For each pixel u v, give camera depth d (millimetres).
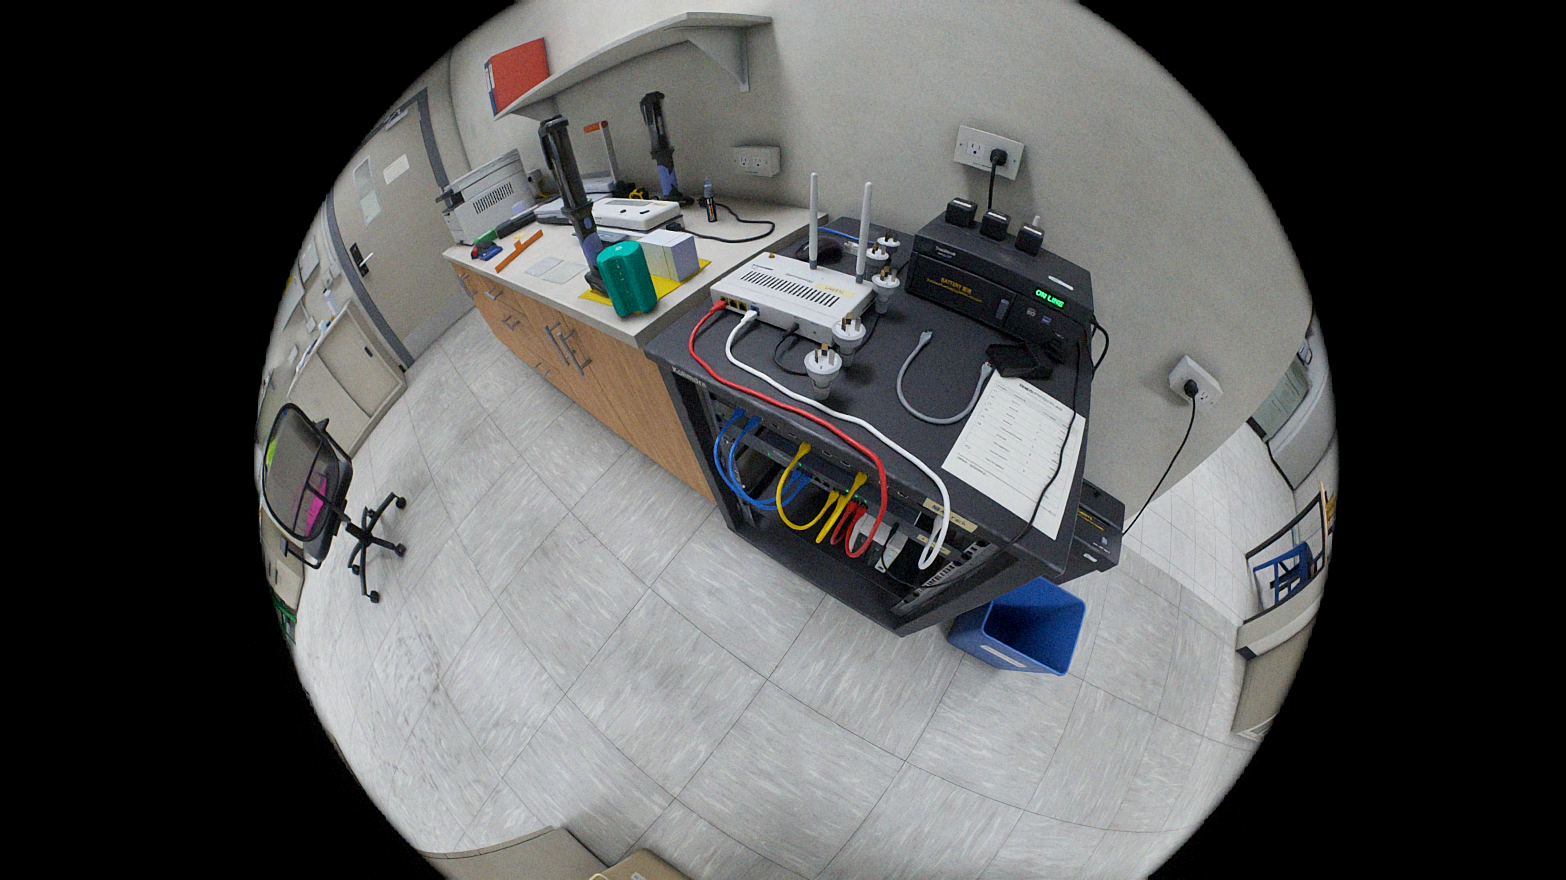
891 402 414
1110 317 545
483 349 1758
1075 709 763
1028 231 424
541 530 1120
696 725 815
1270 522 964
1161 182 284
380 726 562
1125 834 429
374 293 1240
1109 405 677
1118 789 563
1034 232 424
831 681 884
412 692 716
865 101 500
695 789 714
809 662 914
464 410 1471
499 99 559
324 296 739
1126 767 602
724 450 736
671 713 830
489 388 1546
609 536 1114
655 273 608
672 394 568
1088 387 436
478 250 856
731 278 507
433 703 720
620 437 1332
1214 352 401
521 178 997
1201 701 630
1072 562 779
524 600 980
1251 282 241
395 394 1568
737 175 800
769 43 449
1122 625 882
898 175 606
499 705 777
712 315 513
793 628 966
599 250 525
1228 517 1037
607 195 850
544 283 654
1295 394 817
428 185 1179
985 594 451
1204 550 973
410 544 1054
